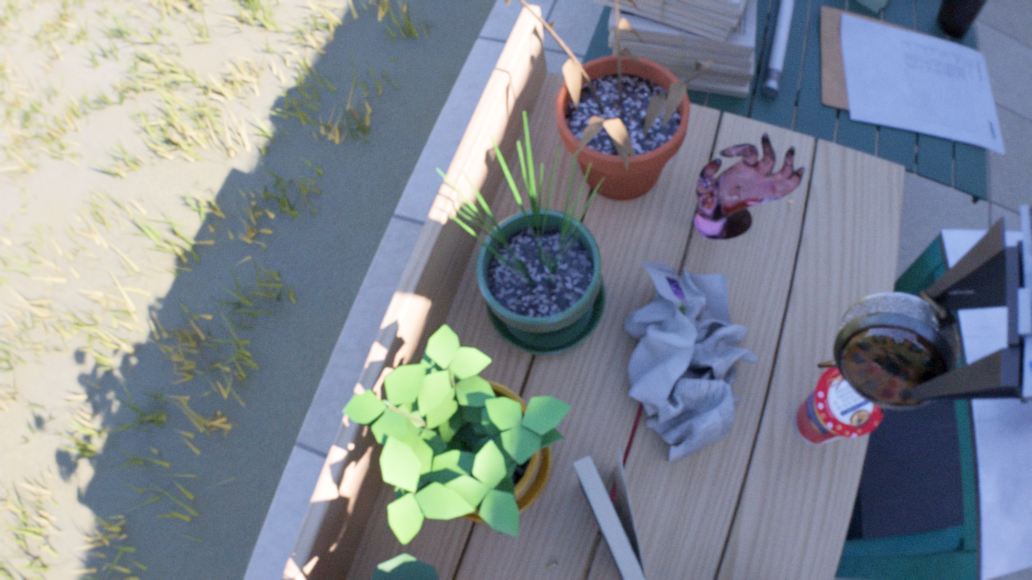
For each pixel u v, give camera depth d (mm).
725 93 957
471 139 690
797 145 775
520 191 799
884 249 715
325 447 989
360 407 532
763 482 649
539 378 717
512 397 601
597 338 724
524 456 498
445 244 684
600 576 639
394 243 1093
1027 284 260
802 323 700
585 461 519
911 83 928
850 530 1146
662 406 639
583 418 697
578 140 668
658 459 672
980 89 911
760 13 1012
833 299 704
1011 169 1613
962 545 1113
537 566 650
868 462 1124
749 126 792
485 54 1209
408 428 534
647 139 688
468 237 747
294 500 966
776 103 947
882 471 1114
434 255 664
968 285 321
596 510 505
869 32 962
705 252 743
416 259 650
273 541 948
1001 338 633
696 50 895
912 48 946
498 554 659
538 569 649
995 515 570
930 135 898
